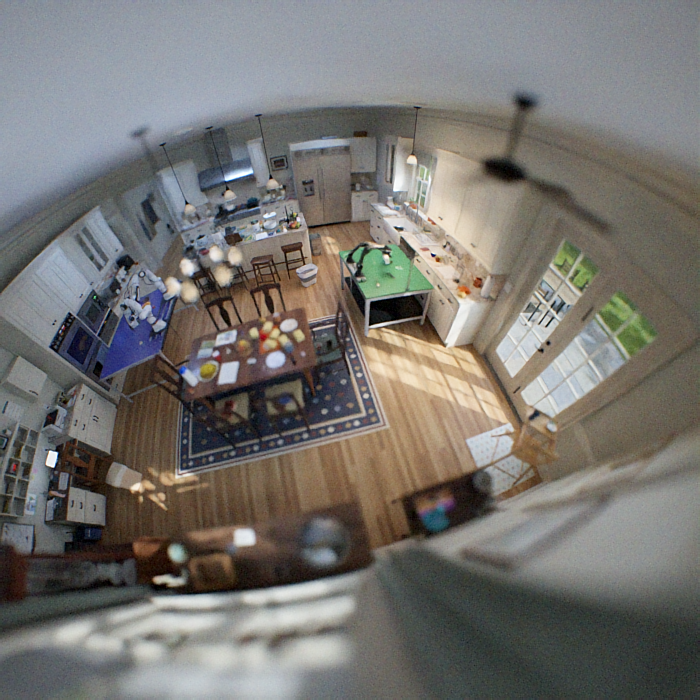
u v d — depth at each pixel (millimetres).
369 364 3426
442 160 2121
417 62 333
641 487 611
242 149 3452
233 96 599
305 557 1367
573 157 962
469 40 175
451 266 3078
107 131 381
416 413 3092
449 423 3025
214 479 2753
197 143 2944
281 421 3070
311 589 1220
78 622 556
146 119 468
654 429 1140
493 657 224
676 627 83
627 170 668
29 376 1671
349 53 292
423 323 3781
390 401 3171
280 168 4152
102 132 365
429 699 225
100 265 3024
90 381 2586
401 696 257
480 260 2399
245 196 4542
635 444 1334
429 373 3353
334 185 4468
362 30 183
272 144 3557
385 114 2902
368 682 330
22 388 1565
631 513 507
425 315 3557
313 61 336
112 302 3224
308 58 310
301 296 4129
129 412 3192
